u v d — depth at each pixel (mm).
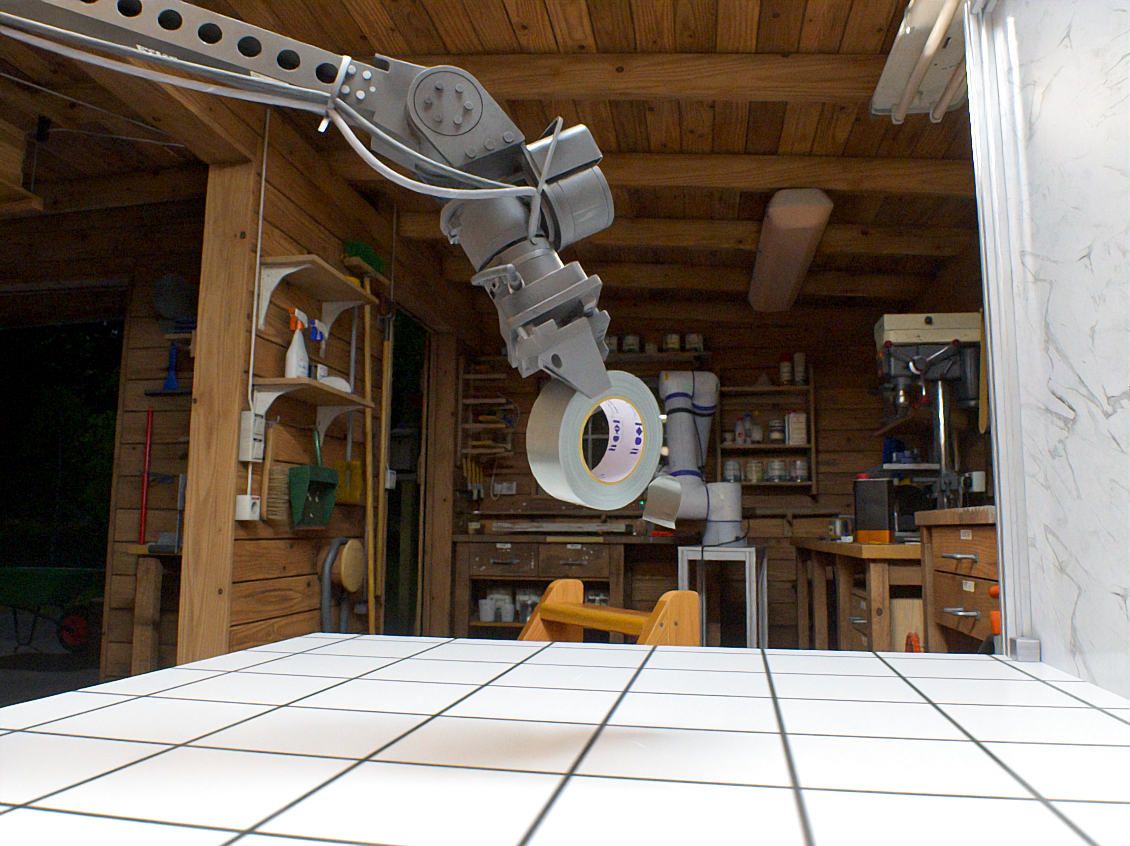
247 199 2510
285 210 2739
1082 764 558
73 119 2701
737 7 2149
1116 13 768
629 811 469
